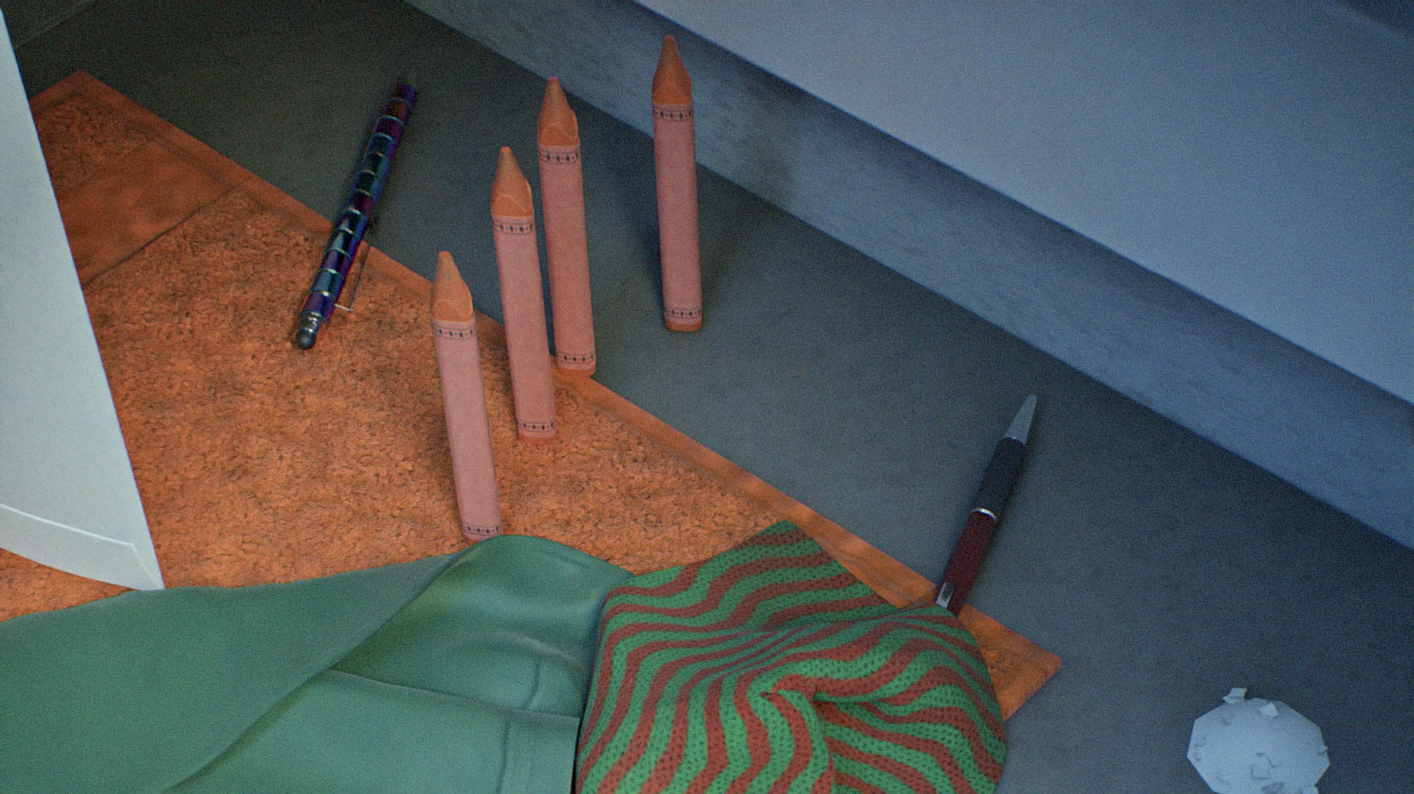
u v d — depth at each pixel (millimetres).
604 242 859
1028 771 723
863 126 822
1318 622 756
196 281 841
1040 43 701
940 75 732
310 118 898
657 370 822
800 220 865
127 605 730
